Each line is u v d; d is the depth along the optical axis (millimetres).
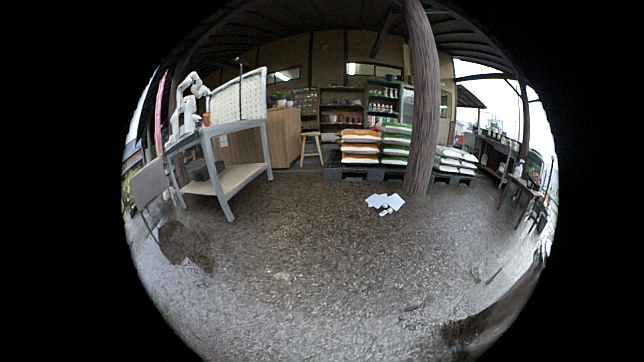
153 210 613
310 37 2133
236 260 551
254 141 1588
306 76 2843
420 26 366
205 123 727
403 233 779
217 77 2418
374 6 662
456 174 1389
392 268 571
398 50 2216
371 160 1418
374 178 1415
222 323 210
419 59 603
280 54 2401
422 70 644
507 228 566
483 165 1933
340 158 1736
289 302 415
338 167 1428
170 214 706
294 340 261
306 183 1399
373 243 726
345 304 426
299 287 487
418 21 330
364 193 1222
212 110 1039
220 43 775
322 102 3217
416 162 1021
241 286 426
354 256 652
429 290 423
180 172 1212
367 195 1191
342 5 726
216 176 641
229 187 823
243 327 245
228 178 979
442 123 3654
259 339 222
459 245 613
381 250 678
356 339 281
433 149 926
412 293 433
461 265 485
